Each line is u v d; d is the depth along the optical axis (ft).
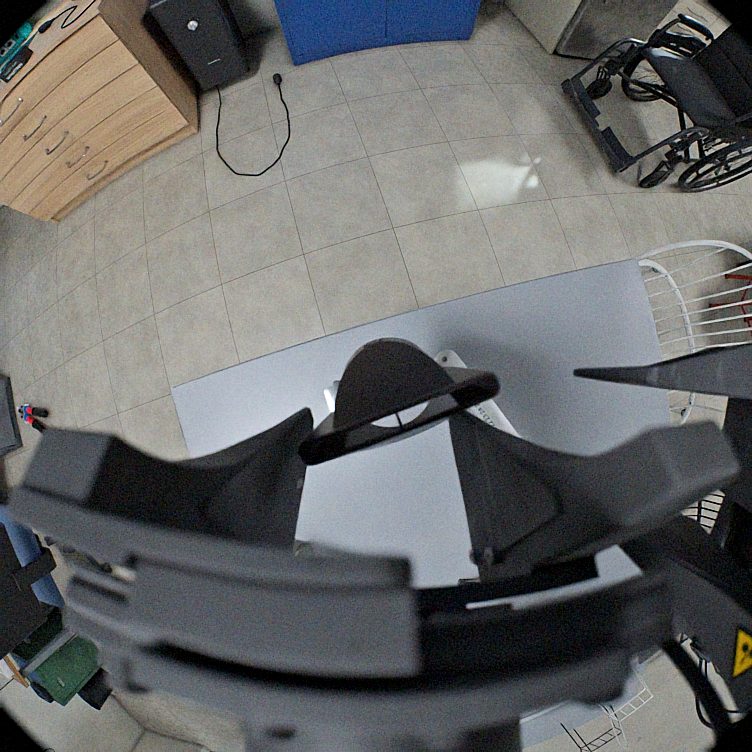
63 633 2.886
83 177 2.988
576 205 3.467
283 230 3.532
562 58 3.344
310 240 3.533
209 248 3.548
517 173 3.466
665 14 1.544
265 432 0.341
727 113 1.705
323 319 3.563
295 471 0.394
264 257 3.545
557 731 1.225
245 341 3.582
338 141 3.480
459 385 0.383
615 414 1.142
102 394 3.634
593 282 1.125
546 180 3.462
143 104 2.452
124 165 3.366
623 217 3.458
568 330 1.134
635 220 3.455
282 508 0.340
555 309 1.132
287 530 0.355
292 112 3.466
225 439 1.164
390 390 0.420
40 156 2.108
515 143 3.447
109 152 2.876
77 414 3.653
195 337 3.588
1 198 2.140
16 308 3.615
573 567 0.210
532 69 3.375
